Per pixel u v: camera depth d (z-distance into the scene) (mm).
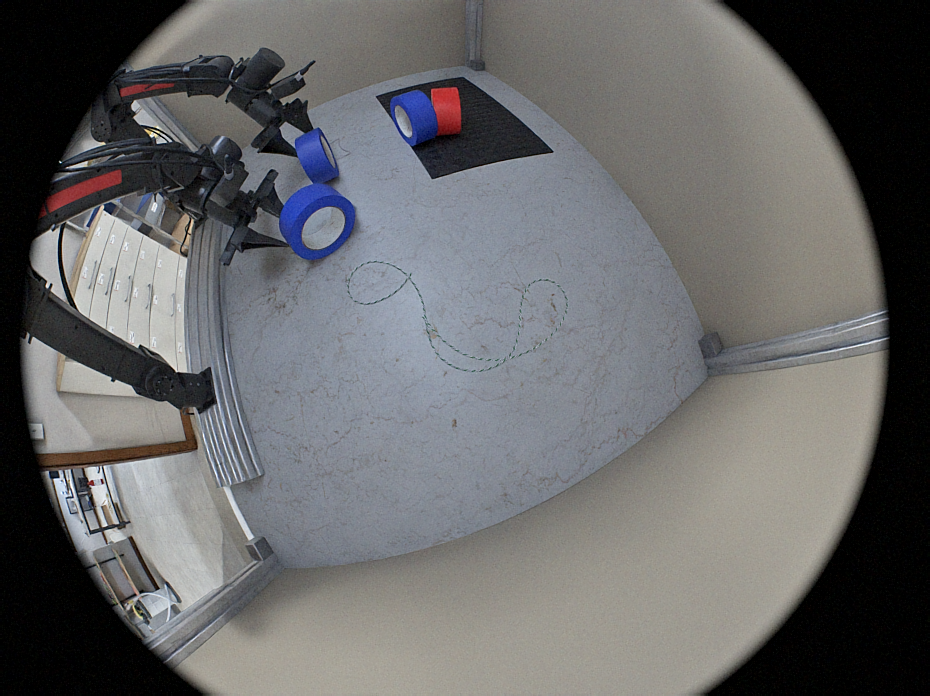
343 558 289
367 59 404
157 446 715
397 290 363
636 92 220
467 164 408
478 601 161
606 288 364
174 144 106
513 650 89
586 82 291
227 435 289
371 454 324
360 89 500
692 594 58
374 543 297
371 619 154
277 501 306
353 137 442
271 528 295
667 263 374
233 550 909
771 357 184
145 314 676
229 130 381
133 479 923
